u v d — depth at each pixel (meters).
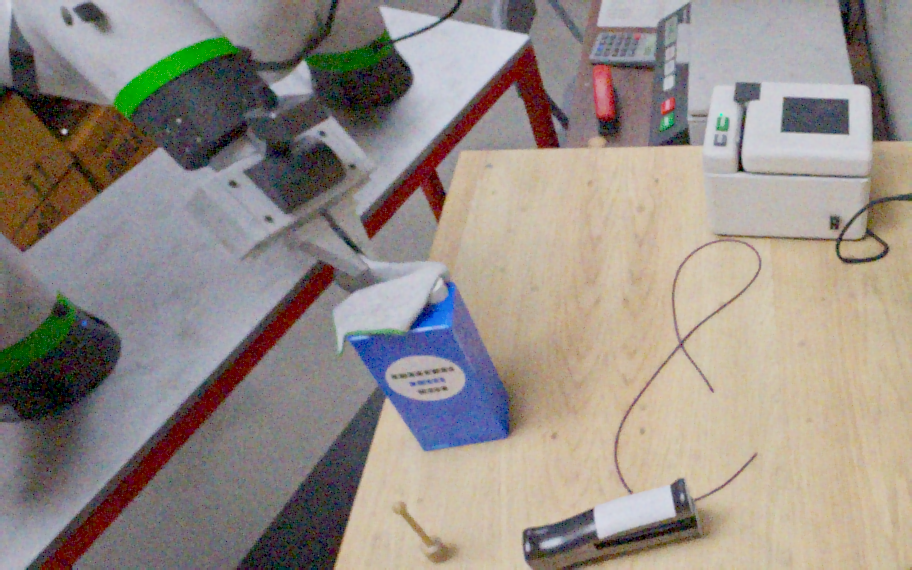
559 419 0.920
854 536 0.845
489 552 0.817
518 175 1.178
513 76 1.432
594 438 0.906
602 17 1.734
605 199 1.154
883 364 0.990
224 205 0.664
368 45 1.247
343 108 1.288
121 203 1.139
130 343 0.989
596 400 0.938
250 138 0.680
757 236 1.121
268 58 1.049
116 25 0.622
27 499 0.856
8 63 0.689
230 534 1.759
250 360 1.022
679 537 0.836
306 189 0.701
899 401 0.956
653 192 1.168
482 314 1.011
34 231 1.872
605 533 0.772
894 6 1.462
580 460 0.888
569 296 1.036
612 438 0.907
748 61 1.353
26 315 0.866
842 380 0.972
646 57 1.616
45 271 1.054
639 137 1.486
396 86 1.309
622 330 1.005
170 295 1.039
